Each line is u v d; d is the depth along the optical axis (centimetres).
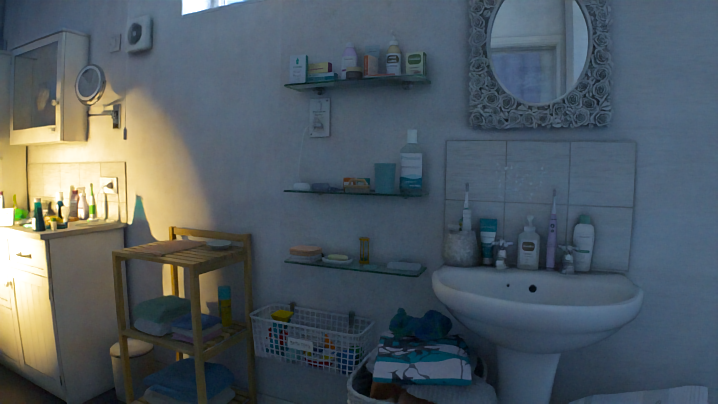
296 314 170.3
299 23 159.9
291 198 167.0
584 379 129.4
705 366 114.2
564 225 128.5
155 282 201.5
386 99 148.9
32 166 239.4
